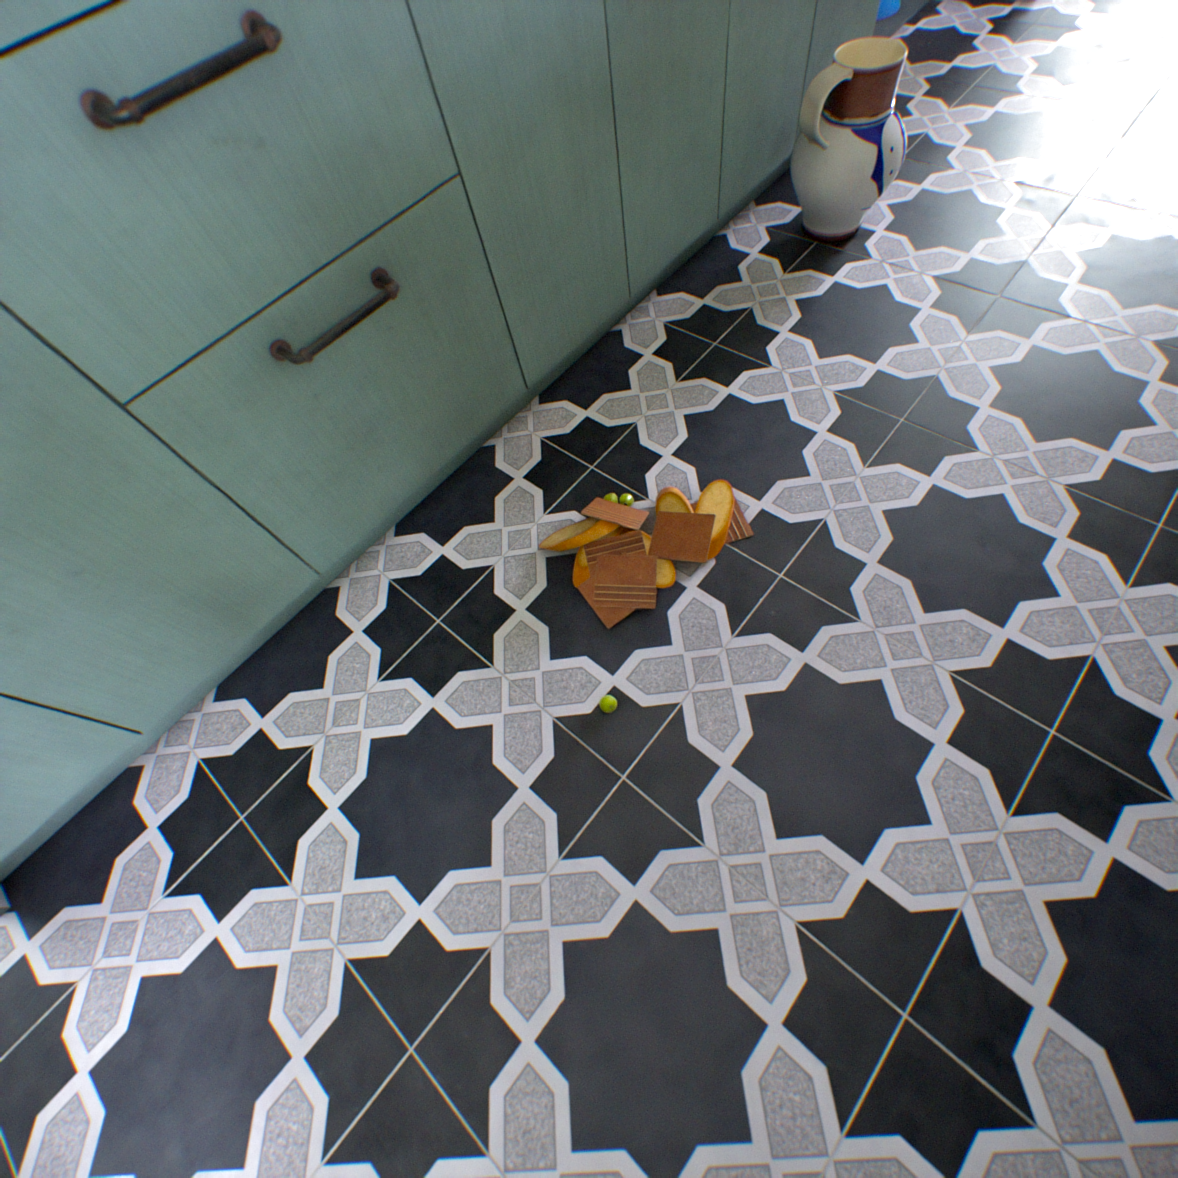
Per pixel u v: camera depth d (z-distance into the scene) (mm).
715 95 1009
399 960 717
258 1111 662
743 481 1003
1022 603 829
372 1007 696
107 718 753
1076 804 698
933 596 852
